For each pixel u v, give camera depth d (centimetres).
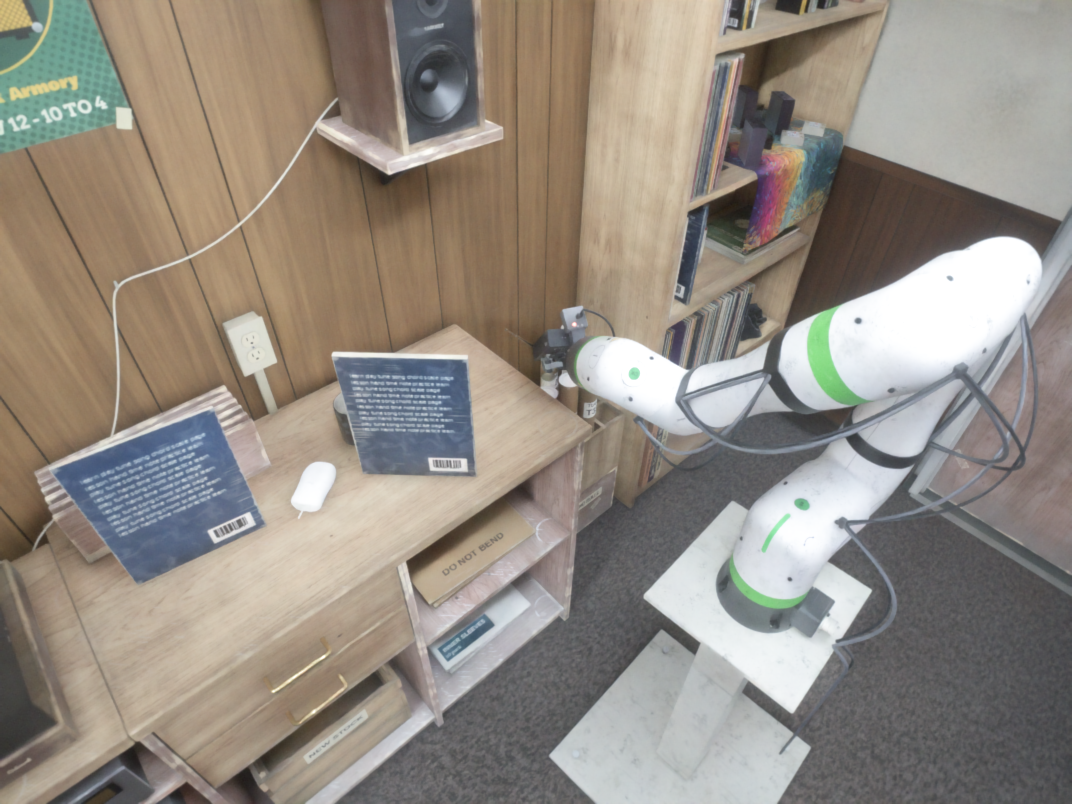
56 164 91.3
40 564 111.6
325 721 166.6
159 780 108.3
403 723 167.7
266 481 126.7
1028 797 162.2
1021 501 212.8
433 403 114.9
